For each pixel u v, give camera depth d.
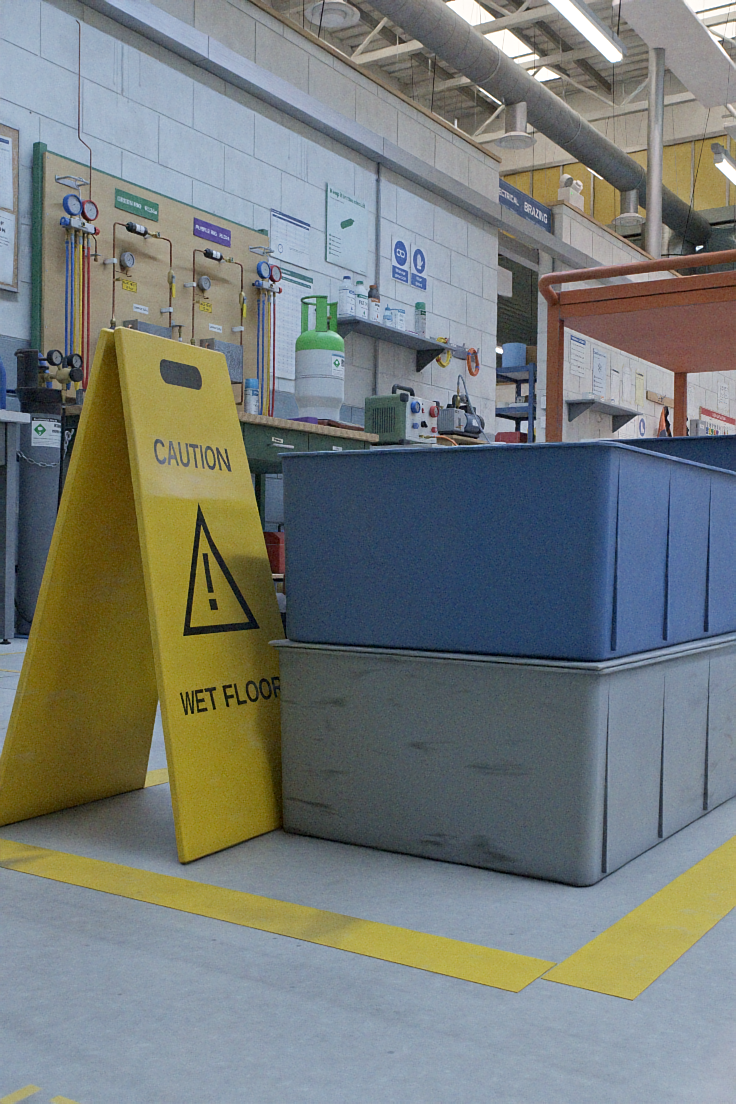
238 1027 0.812
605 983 0.902
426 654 1.239
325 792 1.322
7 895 1.107
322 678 1.321
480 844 1.215
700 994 0.886
